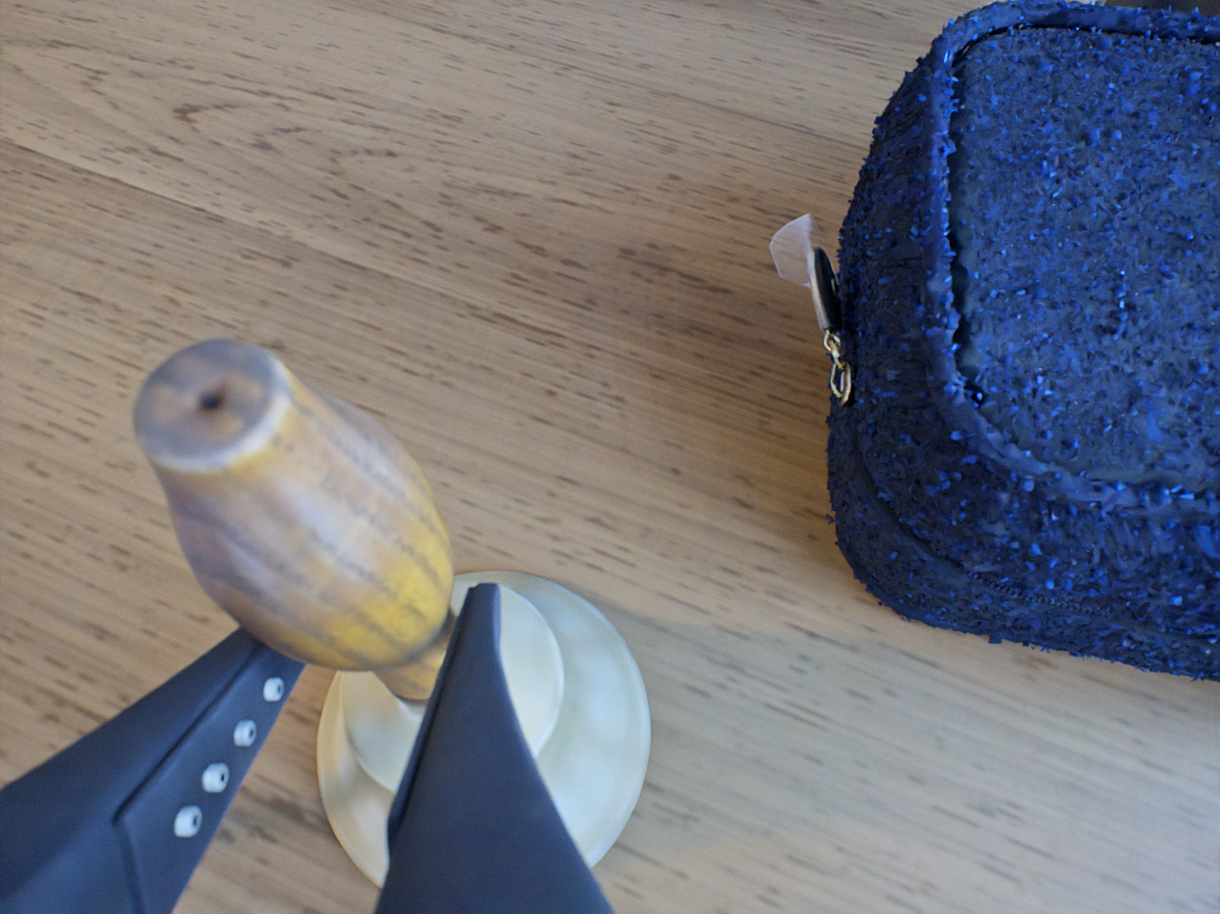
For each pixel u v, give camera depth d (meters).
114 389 0.256
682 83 0.323
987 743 0.206
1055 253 0.176
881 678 0.213
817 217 0.289
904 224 0.191
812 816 0.198
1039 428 0.157
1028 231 0.180
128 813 0.073
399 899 0.062
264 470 0.067
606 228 0.287
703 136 0.309
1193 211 0.181
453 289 0.275
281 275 0.278
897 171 0.202
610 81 0.324
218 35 0.338
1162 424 0.157
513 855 0.067
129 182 0.299
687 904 0.189
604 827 0.190
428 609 0.096
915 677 0.213
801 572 0.227
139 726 0.085
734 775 0.202
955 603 0.195
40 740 0.207
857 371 0.201
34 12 0.346
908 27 0.339
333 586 0.079
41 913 0.063
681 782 0.201
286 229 0.288
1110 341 0.165
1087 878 0.191
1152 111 0.196
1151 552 0.155
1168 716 0.209
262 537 0.072
